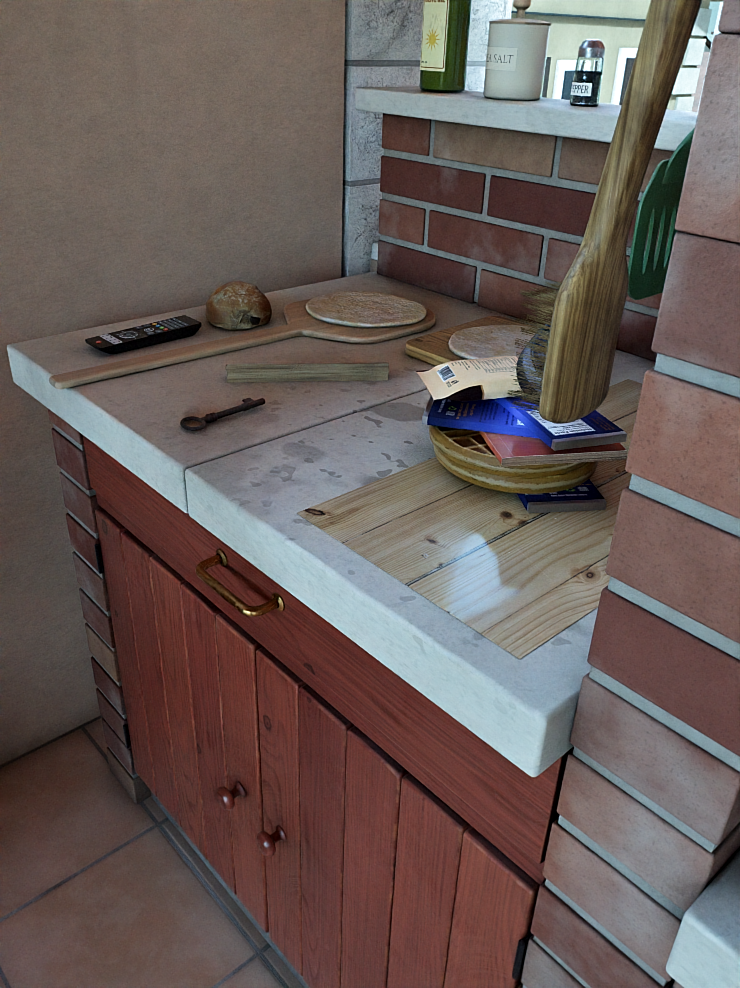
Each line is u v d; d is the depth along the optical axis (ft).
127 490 3.649
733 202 1.312
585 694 1.901
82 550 4.348
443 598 2.244
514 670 2.003
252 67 4.654
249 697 3.352
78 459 3.970
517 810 2.244
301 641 2.871
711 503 1.506
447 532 2.541
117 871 4.699
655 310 3.877
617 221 1.686
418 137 4.622
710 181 1.329
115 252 4.532
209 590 3.384
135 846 4.846
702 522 1.542
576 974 2.275
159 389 3.469
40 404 4.580
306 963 3.790
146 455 3.060
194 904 4.538
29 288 4.294
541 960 2.360
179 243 4.770
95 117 4.186
